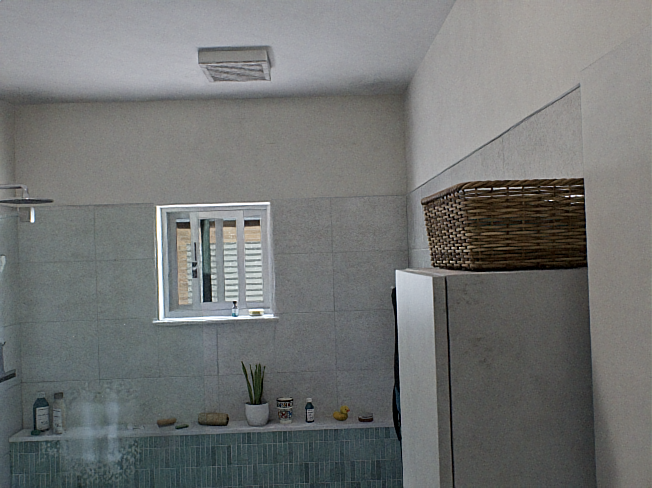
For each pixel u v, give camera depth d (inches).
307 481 120.85
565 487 33.53
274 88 121.11
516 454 33.50
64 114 126.95
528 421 33.55
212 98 127.11
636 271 27.17
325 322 127.03
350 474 121.09
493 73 66.21
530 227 35.42
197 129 127.46
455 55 82.75
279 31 90.41
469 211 35.50
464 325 33.56
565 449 33.56
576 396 33.62
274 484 120.75
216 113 127.60
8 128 124.27
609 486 30.39
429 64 100.39
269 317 126.46
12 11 80.04
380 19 87.08
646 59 25.81
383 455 121.24
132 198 126.95
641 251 26.71
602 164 29.99
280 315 126.87
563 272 33.72
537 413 33.56
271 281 131.57
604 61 29.45
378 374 127.10
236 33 90.63
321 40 94.82
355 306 127.21
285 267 127.06
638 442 27.49
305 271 127.12
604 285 30.21
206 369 126.37
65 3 78.13
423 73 105.79
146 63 103.05
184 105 127.49
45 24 84.77
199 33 90.13
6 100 123.26
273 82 116.90
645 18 36.34
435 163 98.25
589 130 31.26
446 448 33.49
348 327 127.11
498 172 64.59
